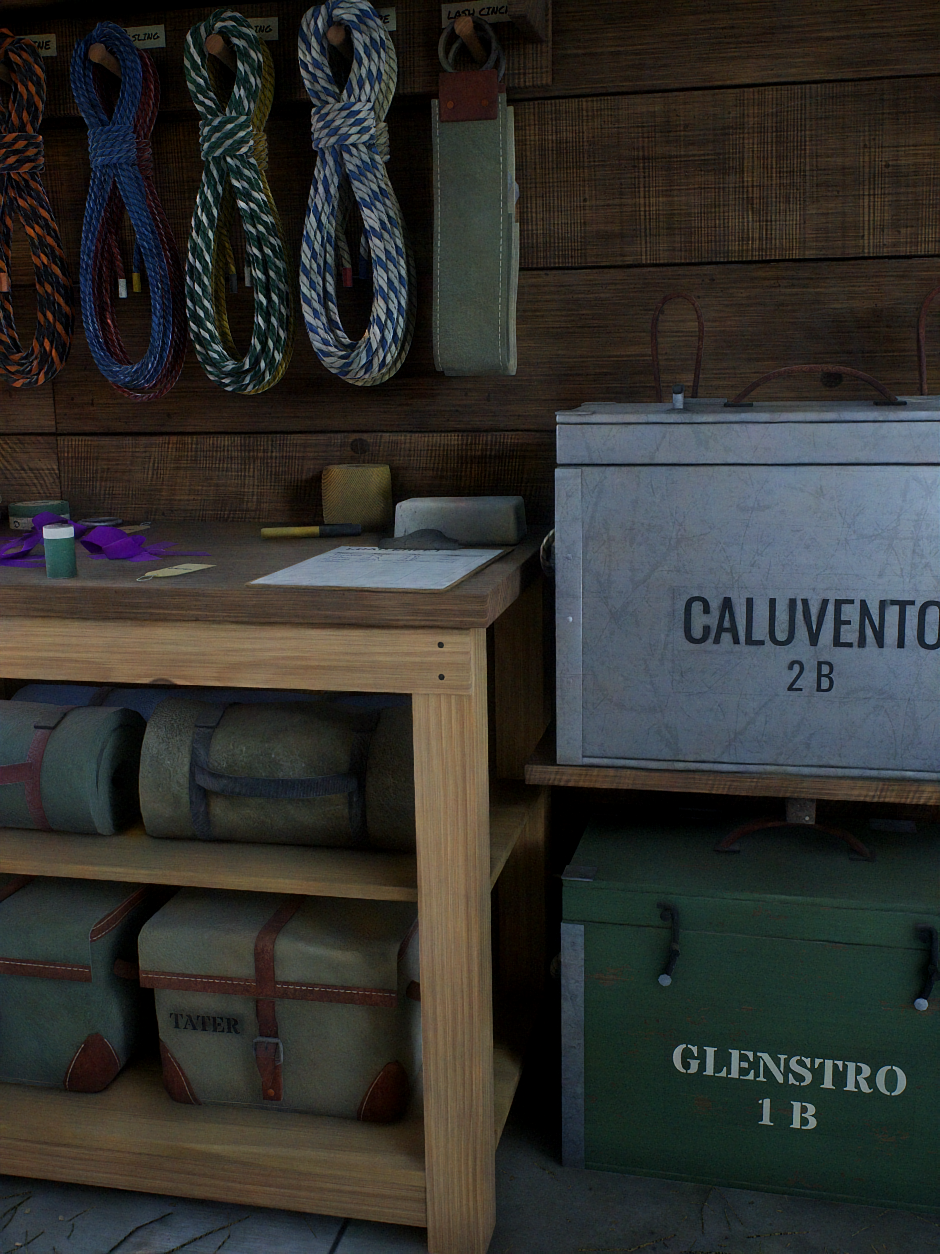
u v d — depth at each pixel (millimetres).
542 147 1796
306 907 1693
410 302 1755
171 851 1637
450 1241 1547
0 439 2058
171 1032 1665
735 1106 1642
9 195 1808
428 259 1860
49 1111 1680
